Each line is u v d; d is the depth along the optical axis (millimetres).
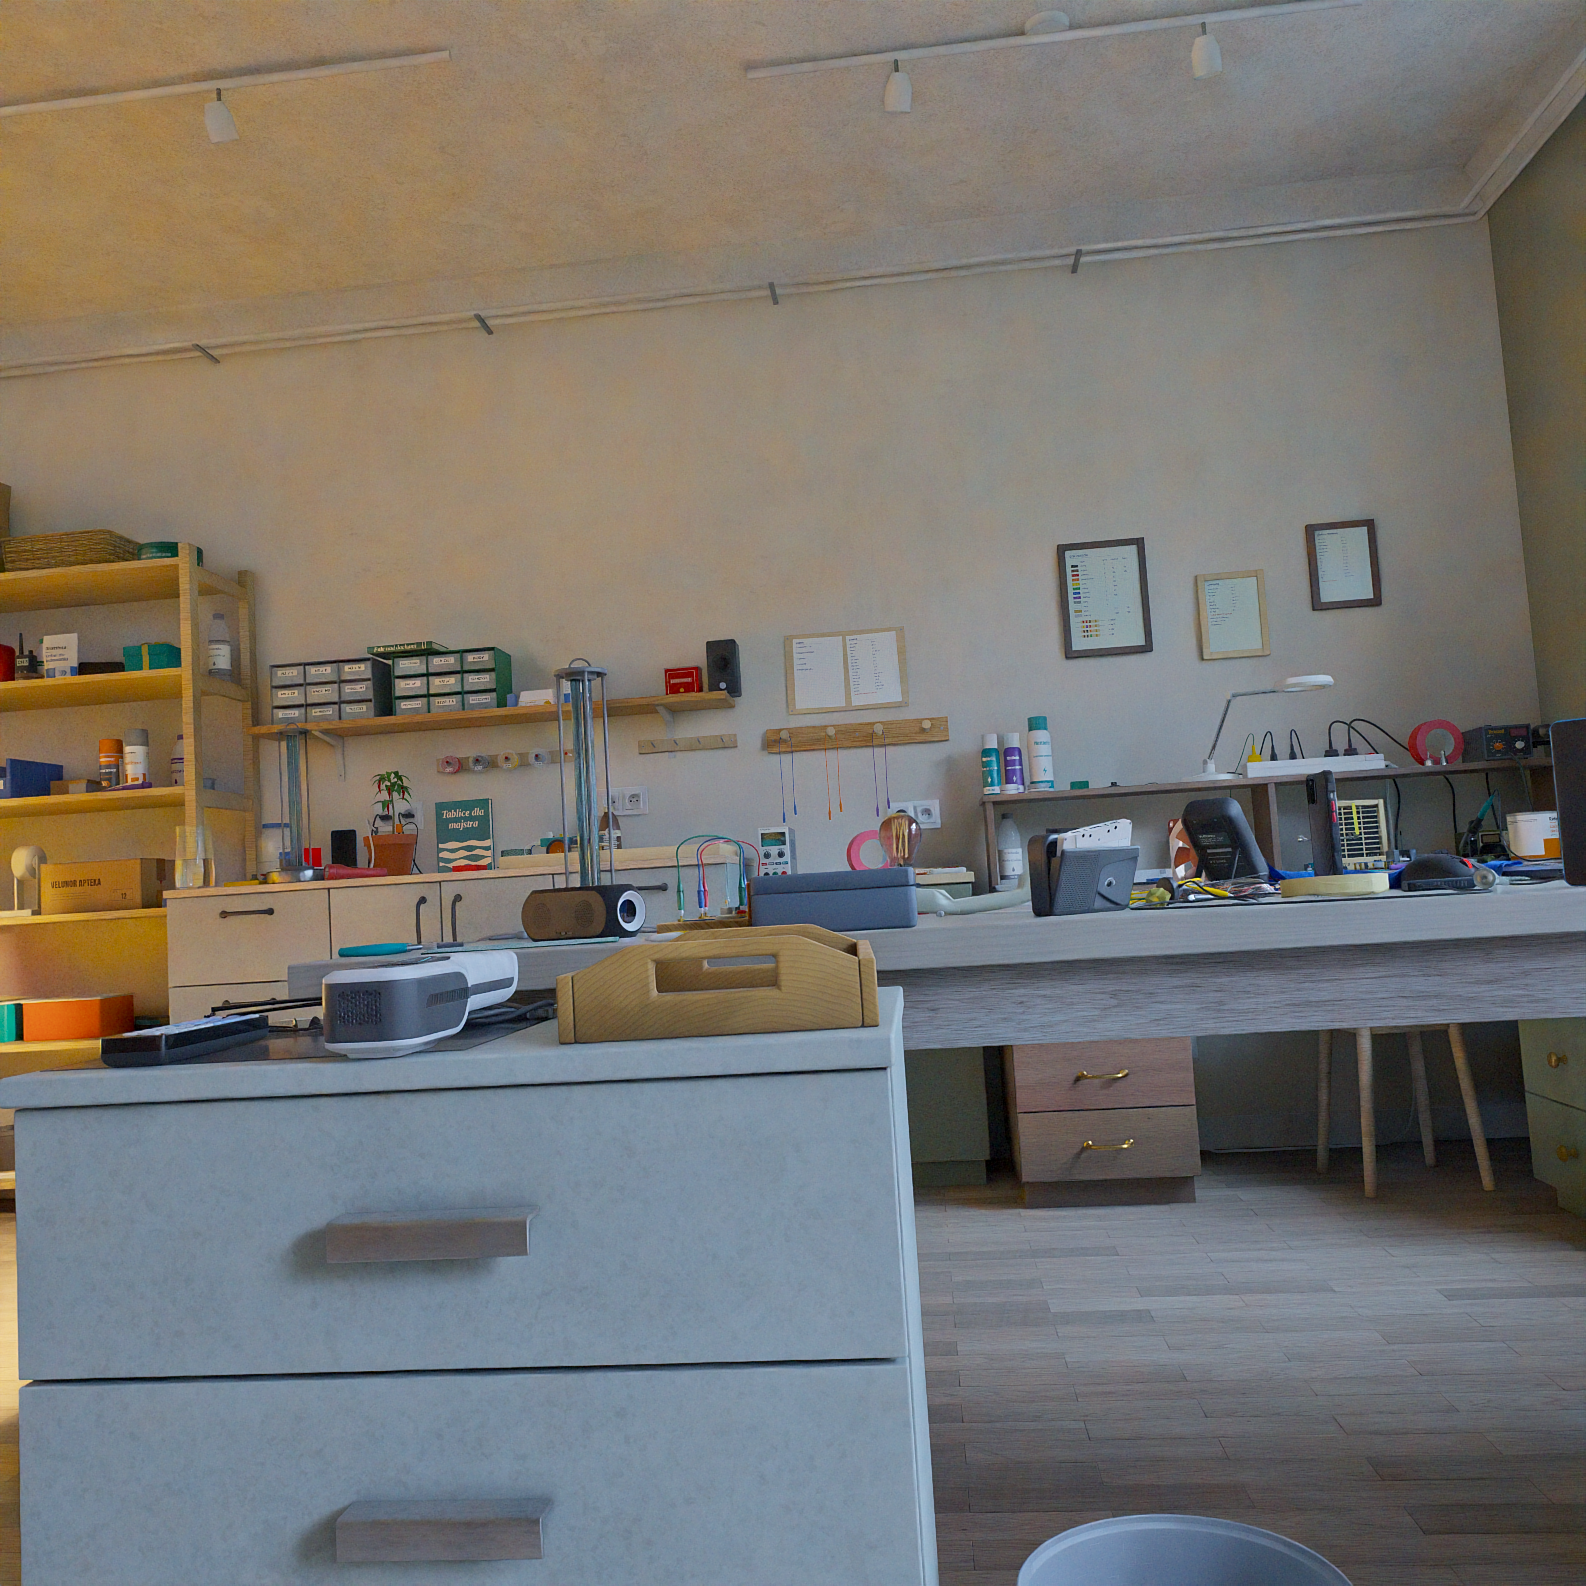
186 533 4204
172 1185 856
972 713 3908
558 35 2985
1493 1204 2975
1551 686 3667
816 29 3019
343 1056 873
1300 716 3811
